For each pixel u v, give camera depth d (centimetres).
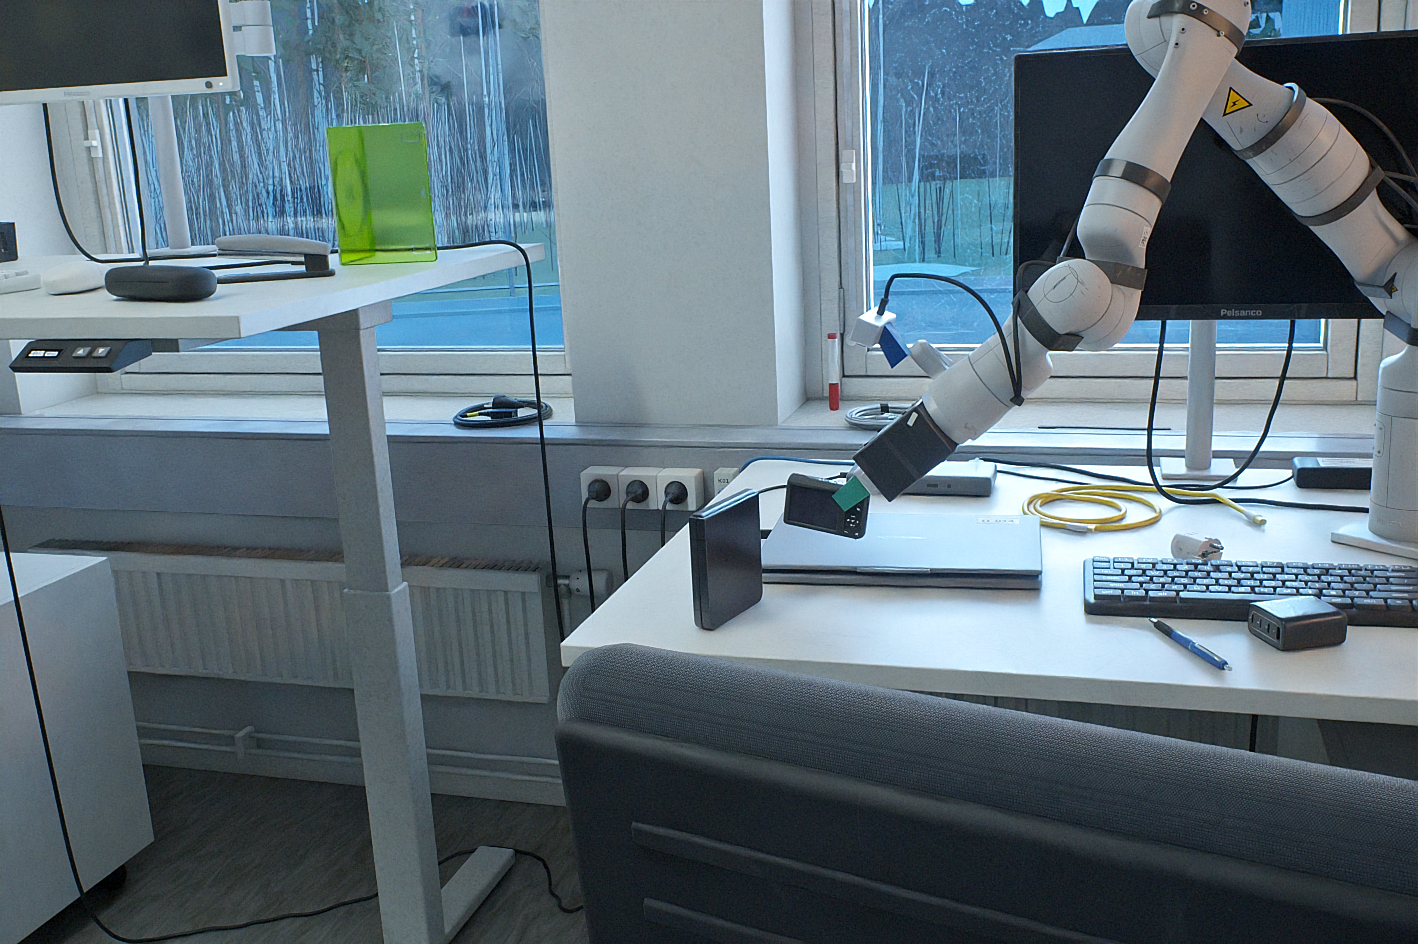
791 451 219.6
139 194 209.2
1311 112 141.4
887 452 139.9
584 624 145.1
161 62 197.8
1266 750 212.5
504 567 244.9
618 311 234.9
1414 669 123.5
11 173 272.3
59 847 221.7
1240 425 215.2
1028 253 170.2
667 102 223.5
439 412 256.8
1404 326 149.8
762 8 215.6
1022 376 135.5
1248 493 181.4
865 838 53.3
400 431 241.6
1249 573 144.1
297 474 247.2
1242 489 183.4
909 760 52.8
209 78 196.3
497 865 235.0
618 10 222.1
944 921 52.3
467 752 262.4
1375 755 139.9
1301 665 125.6
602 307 235.5
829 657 132.9
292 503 249.0
